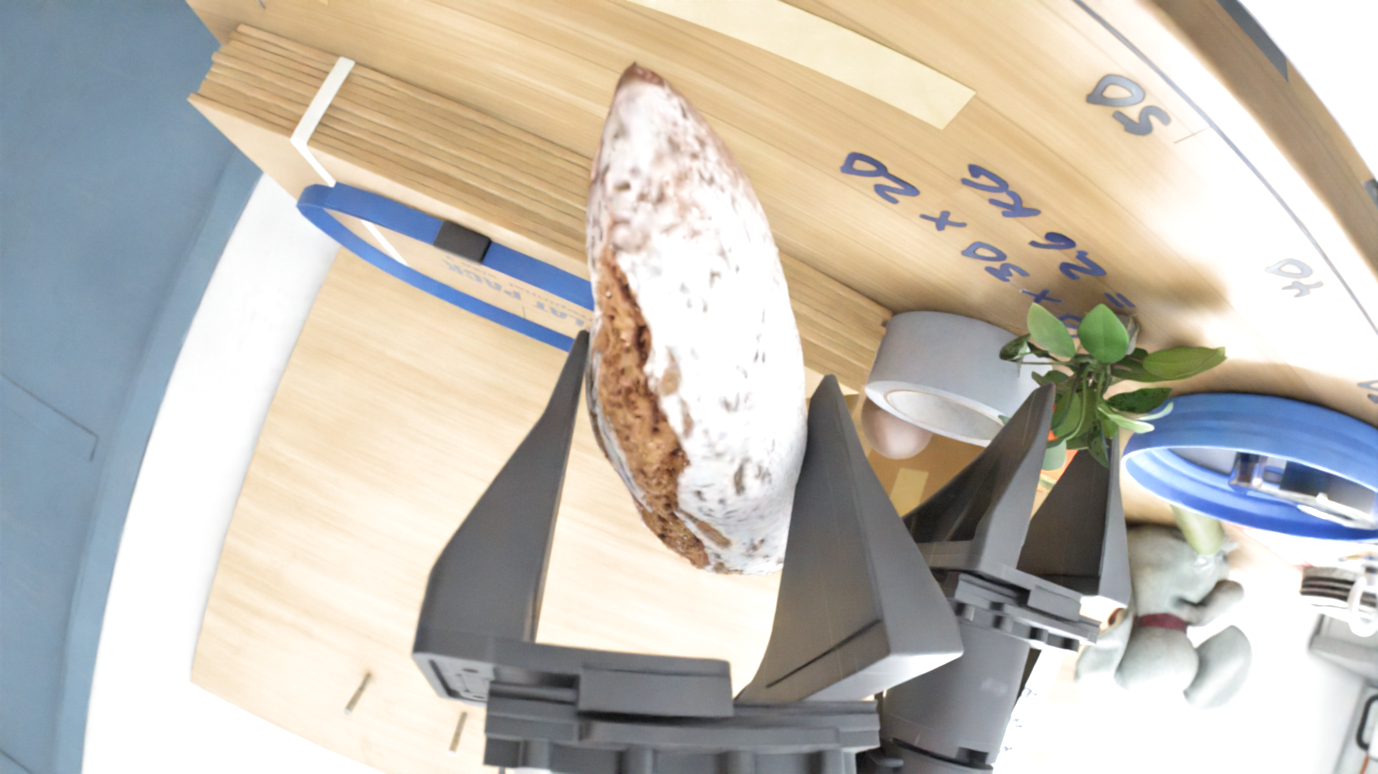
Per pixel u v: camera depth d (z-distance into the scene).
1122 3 0.105
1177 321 0.215
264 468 0.593
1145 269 0.196
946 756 0.215
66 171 0.563
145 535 0.564
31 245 0.549
